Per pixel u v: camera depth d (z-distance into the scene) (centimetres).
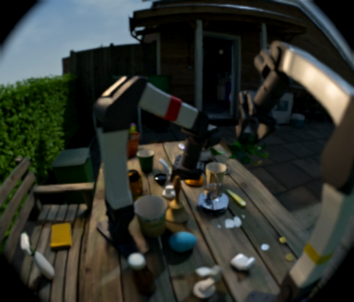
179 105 45.7
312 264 19.0
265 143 310.9
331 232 17.0
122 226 44.8
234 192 72.4
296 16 365.1
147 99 39.2
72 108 329.1
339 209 16.0
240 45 385.4
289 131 379.4
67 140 305.5
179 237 45.8
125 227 45.5
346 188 14.9
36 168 172.0
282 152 275.4
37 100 188.3
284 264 37.9
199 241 50.7
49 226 83.4
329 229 17.6
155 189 75.6
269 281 34.1
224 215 60.7
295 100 447.6
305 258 21.4
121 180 42.4
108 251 46.0
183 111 47.1
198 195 71.8
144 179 82.3
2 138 110.7
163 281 38.0
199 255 45.8
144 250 46.5
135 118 407.3
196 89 322.9
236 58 401.6
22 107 142.6
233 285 35.4
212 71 794.4
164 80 344.8
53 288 47.9
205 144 58.7
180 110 46.5
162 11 227.1
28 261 56.2
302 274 20.2
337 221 16.2
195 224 57.5
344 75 504.8
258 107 41.1
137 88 35.1
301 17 367.3
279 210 59.8
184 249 45.0
